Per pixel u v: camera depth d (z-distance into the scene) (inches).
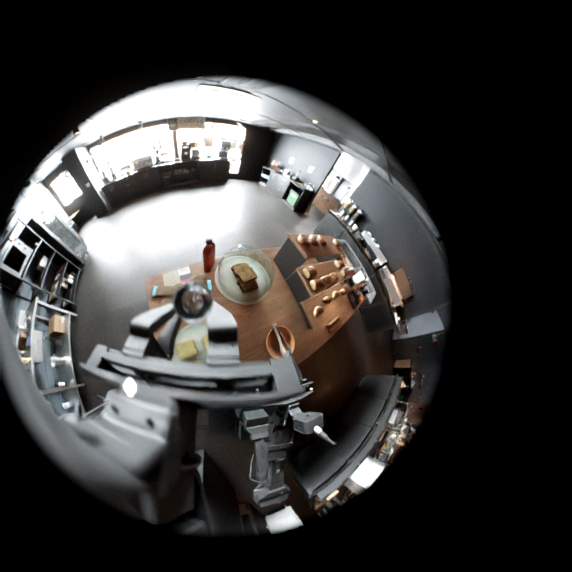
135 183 76.94
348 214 56.58
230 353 2.59
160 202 91.05
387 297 40.70
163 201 91.84
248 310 23.98
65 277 45.87
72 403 23.66
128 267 63.32
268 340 21.75
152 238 72.25
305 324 24.30
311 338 23.38
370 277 53.98
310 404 47.17
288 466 24.94
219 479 23.20
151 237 72.55
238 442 38.95
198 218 82.47
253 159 97.43
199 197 96.70
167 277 24.54
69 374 29.70
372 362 57.80
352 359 57.68
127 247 68.53
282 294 25.99
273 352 21.27
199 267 26.03
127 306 55.86
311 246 19.29
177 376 2.28
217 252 71.64
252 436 10.17
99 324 50.29
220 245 73.85
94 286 56.77
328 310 23.13
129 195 87.26
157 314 3.52
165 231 75.19
